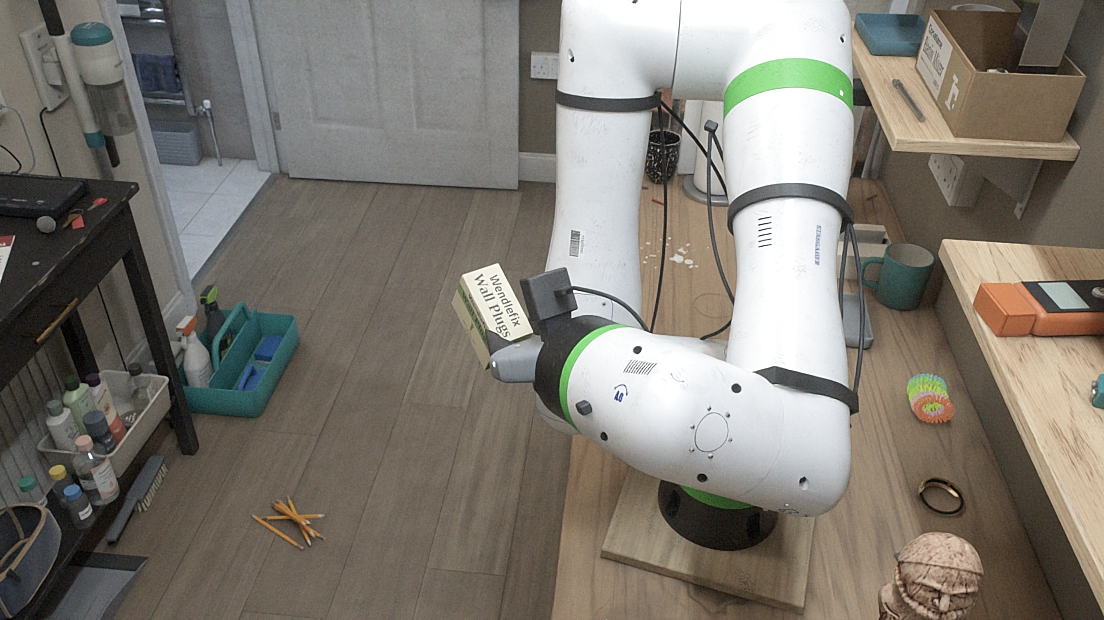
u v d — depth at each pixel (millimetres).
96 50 2048
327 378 2708
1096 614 1026
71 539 1950
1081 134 1140
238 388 2547
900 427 1350
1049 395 761
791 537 1159
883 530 1193
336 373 2726
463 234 3375
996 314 822
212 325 2665
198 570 2150
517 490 2364
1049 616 1095
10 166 2045
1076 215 1135
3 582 1742
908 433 1340
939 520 1209
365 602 2085
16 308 1641
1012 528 1201
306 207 3513
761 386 713
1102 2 1121
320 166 3646
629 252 1009
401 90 3429
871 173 2014
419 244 3314
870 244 1665
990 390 1341
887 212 1860
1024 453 1221
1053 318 810
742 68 887
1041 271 911
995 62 1324
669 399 655
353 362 2769
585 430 746
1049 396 760
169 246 2754
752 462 692
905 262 1610
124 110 2478
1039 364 794
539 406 1089
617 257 1000
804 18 876
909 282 1546
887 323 1556
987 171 1260
